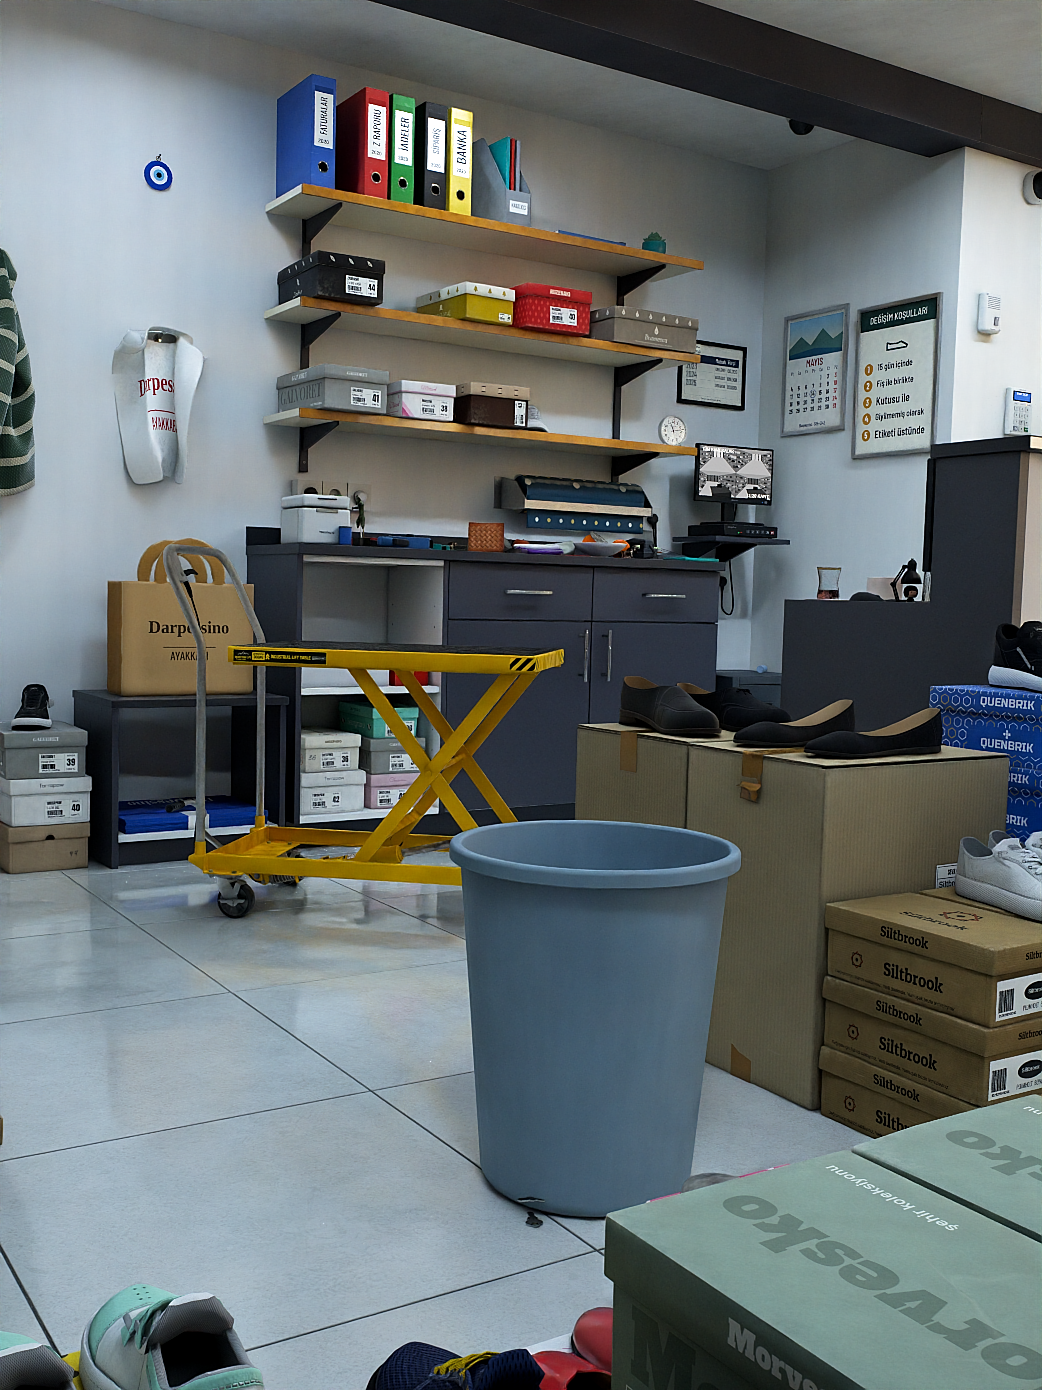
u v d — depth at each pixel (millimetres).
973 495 2944
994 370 4702
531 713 4464
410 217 4262
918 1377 606
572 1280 1562
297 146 4107
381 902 3440
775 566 5338
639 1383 743
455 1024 2479
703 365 5220
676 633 4758
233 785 4306
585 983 1657
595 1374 1025
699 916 1698
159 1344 774
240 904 3226
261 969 2806
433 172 4244
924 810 2182
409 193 4207
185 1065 2231
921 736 2229
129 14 3996
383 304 4499
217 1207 1723
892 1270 703
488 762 4391
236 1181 1800
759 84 4038
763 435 5379
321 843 3605
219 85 4153
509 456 4802
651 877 1630
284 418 4155
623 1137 1694
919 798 2174
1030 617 2907
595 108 4698
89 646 4079
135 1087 2128
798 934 2114
